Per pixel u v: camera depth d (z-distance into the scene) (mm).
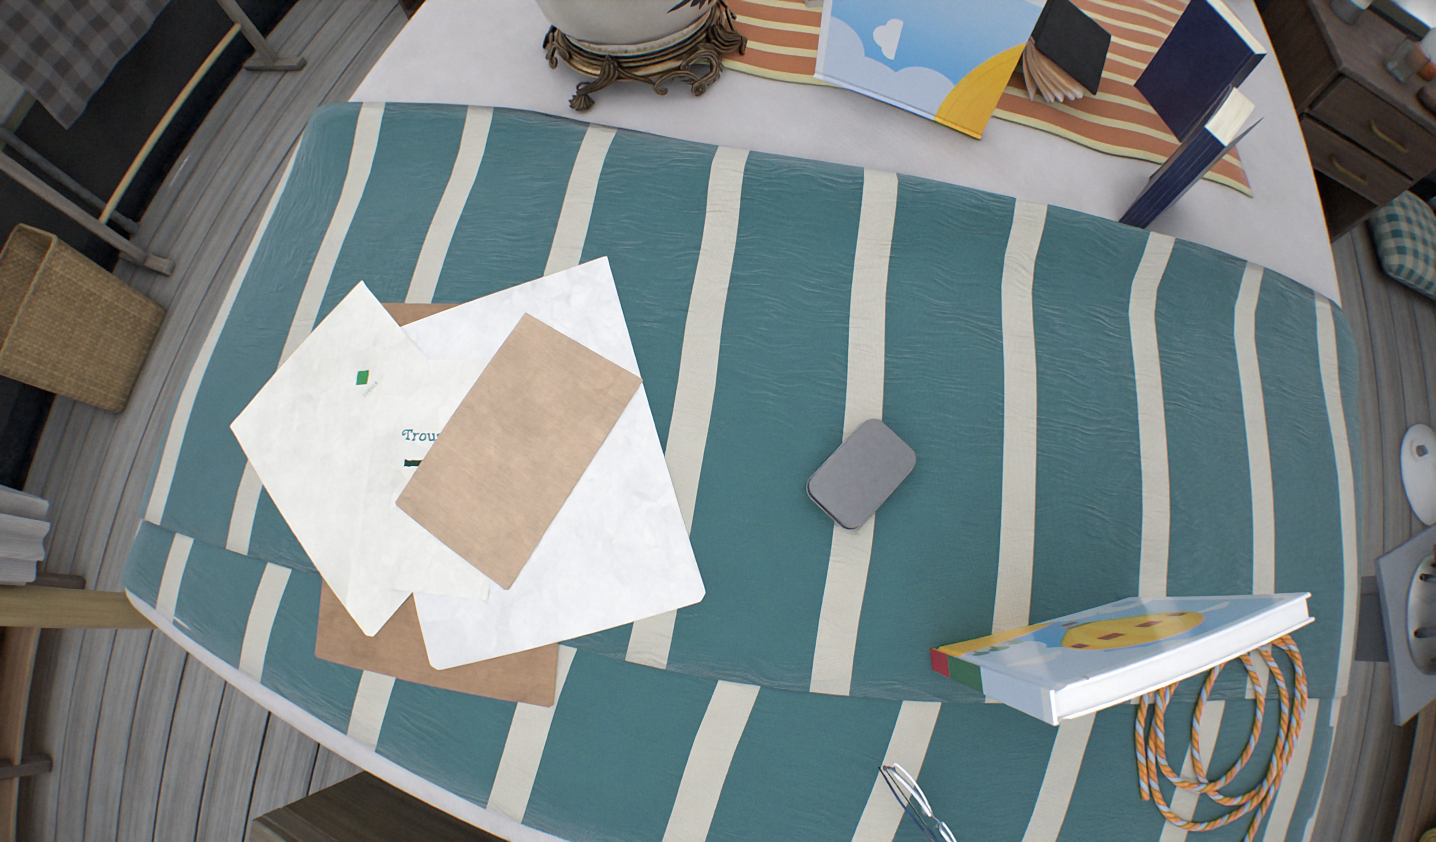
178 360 1229
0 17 640
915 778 438
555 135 637
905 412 537
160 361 1232
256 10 1566
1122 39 699
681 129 654
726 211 597
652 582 498
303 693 472
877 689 462
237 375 580
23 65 747
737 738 457
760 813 435
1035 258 564
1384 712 816
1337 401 512
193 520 526
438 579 500
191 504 532
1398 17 824
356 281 608
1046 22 595
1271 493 489
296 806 593
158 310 1246
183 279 1309
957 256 574
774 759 450
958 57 544
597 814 438
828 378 550
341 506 526
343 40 1569
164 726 941
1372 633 488
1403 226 1086
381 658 482
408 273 607
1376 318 1130
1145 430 519
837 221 582
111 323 1099
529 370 561
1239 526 482
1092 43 607
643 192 607
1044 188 616
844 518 489
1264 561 468
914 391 543
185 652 998
